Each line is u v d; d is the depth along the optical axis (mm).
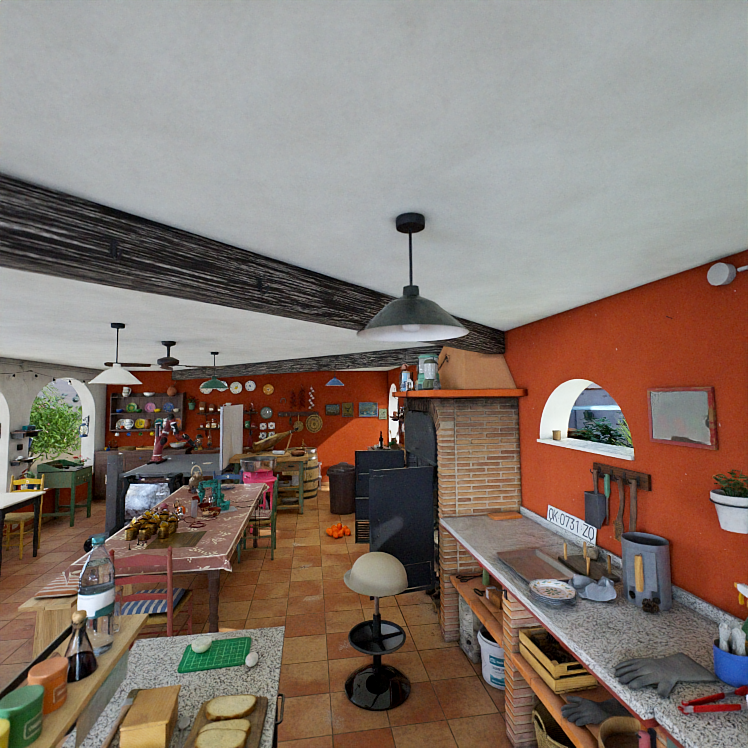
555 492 2817
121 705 1283
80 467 6265
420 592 3890
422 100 765
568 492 2675
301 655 2959
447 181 1055
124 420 8044
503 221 1301
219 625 3358
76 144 887
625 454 2202
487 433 3263
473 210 1222
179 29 613
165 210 1204
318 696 2553
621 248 1553
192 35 623
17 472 5610
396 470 3207
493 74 704
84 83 716
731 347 1639
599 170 1010
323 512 6603
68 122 816
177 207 1185
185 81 713
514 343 3385
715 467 1703
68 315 2707
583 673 1920
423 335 1392
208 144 892
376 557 2651
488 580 2961
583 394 9256
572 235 1421
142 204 1165
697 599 1760
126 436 8058
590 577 2058
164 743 1097
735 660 1311
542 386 2976
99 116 800
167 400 8200
